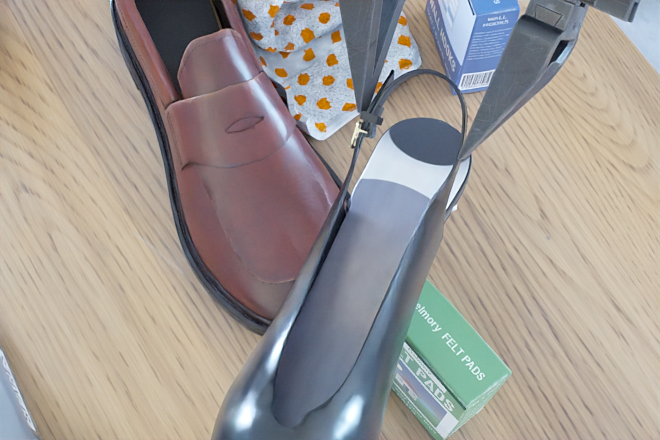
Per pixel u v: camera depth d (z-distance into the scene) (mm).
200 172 593
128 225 639
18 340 606
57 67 684
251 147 589
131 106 673
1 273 623
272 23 646
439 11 666
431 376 515
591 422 596
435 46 698
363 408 461
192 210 604
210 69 578
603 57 700
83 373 600
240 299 593
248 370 475
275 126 594
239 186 589
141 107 673
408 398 578
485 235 643
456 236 642
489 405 599
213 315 617
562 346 615
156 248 633
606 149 671
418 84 686
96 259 629
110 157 657
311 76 681
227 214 589
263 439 440
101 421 588
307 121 626
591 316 623
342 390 457
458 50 643
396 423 594
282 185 592
